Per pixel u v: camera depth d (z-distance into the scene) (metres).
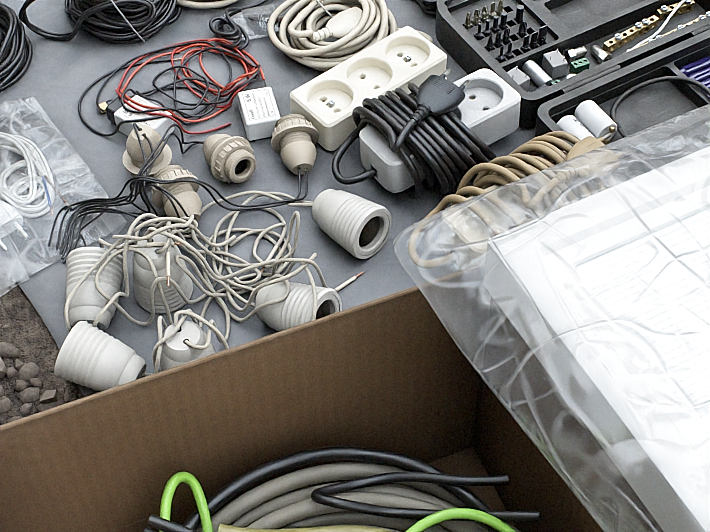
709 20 1.090
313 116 1.026
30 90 1.097
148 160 0.975
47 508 0.710
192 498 0.767
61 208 0.986
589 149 0.942
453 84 0.988
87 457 0.687
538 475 0.744
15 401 0.901
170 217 0.917
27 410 0.894
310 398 0.731
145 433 0.691
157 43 1.132
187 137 1.058
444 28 1.104
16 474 0.672
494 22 1.101
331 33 1.103
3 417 0.892
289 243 0.979
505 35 1.093
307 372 0.708
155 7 1.114
